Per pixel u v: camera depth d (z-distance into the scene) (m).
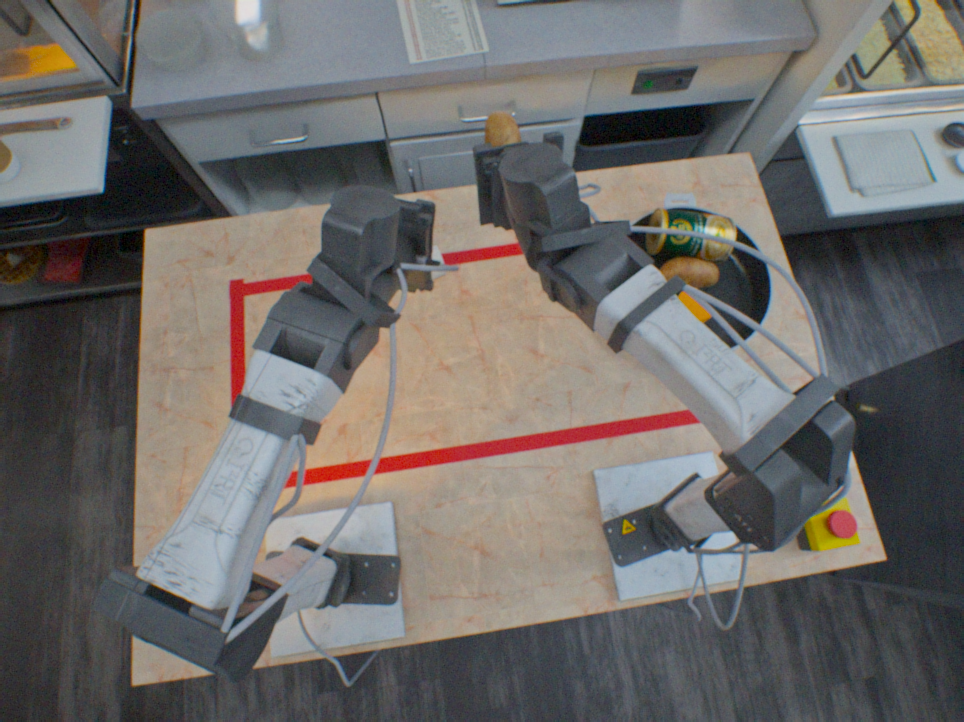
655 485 0.841
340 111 1.068
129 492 1.636
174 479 0.854
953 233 1.923
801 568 0.822
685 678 1.500
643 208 1.004
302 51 1.003
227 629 0.351
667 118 1.630
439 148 1.217
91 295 1.791
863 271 1.875
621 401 0.897
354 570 0.792
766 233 0.991
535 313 0.941
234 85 0.979
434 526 0.837
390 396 0.448
